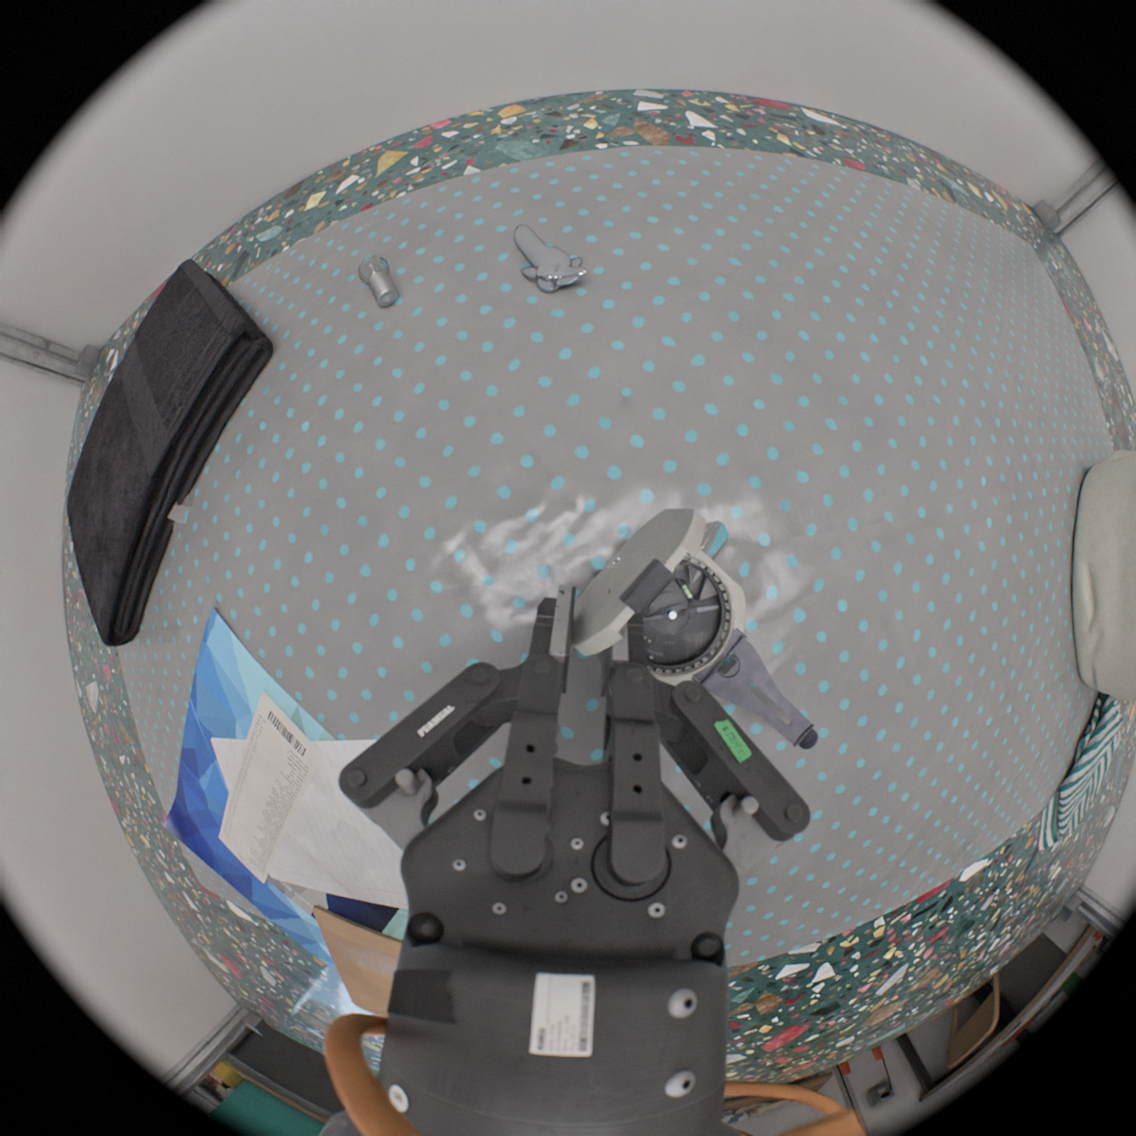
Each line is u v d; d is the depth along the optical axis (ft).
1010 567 0.609
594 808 0.295
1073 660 0.559
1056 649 0.575
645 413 0.703
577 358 0.717
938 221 0.628
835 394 0.672
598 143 0.735
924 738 0.629
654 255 0.709
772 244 0.685
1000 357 0.613
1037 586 0.596
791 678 0.665
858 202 0.661
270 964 0.794
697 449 0.694
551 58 0.590
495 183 0.753
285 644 0.760
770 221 0.687
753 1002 0.634
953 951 0.539
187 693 0.806
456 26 0.405
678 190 0.708
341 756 0.745
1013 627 0.606
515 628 0.713
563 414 0.720
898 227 0.648
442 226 0.761
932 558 0.637
